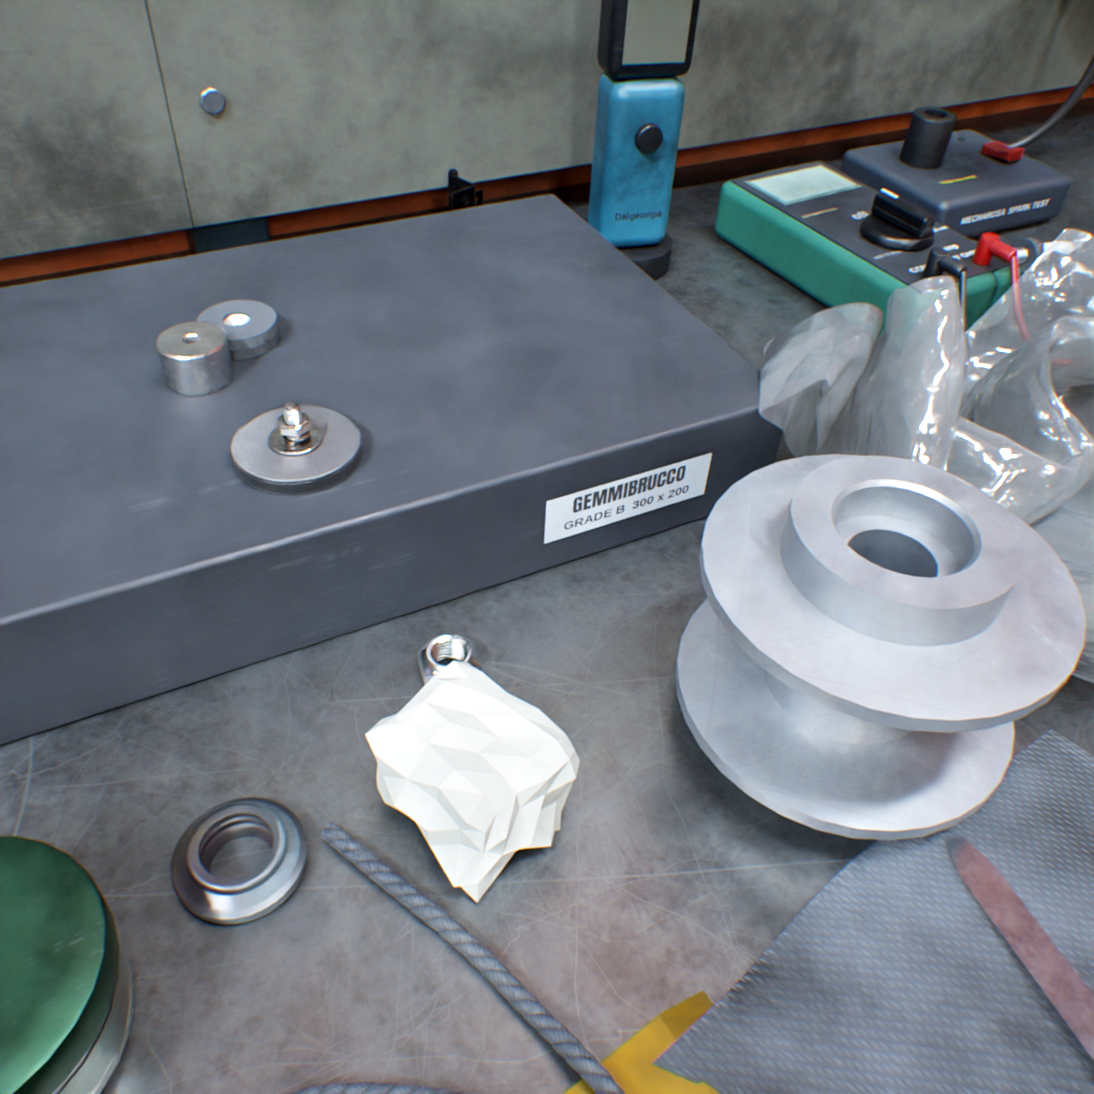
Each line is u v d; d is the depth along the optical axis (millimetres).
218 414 341
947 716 232
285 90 467
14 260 500
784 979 252
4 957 213
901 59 624
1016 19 647
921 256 488
